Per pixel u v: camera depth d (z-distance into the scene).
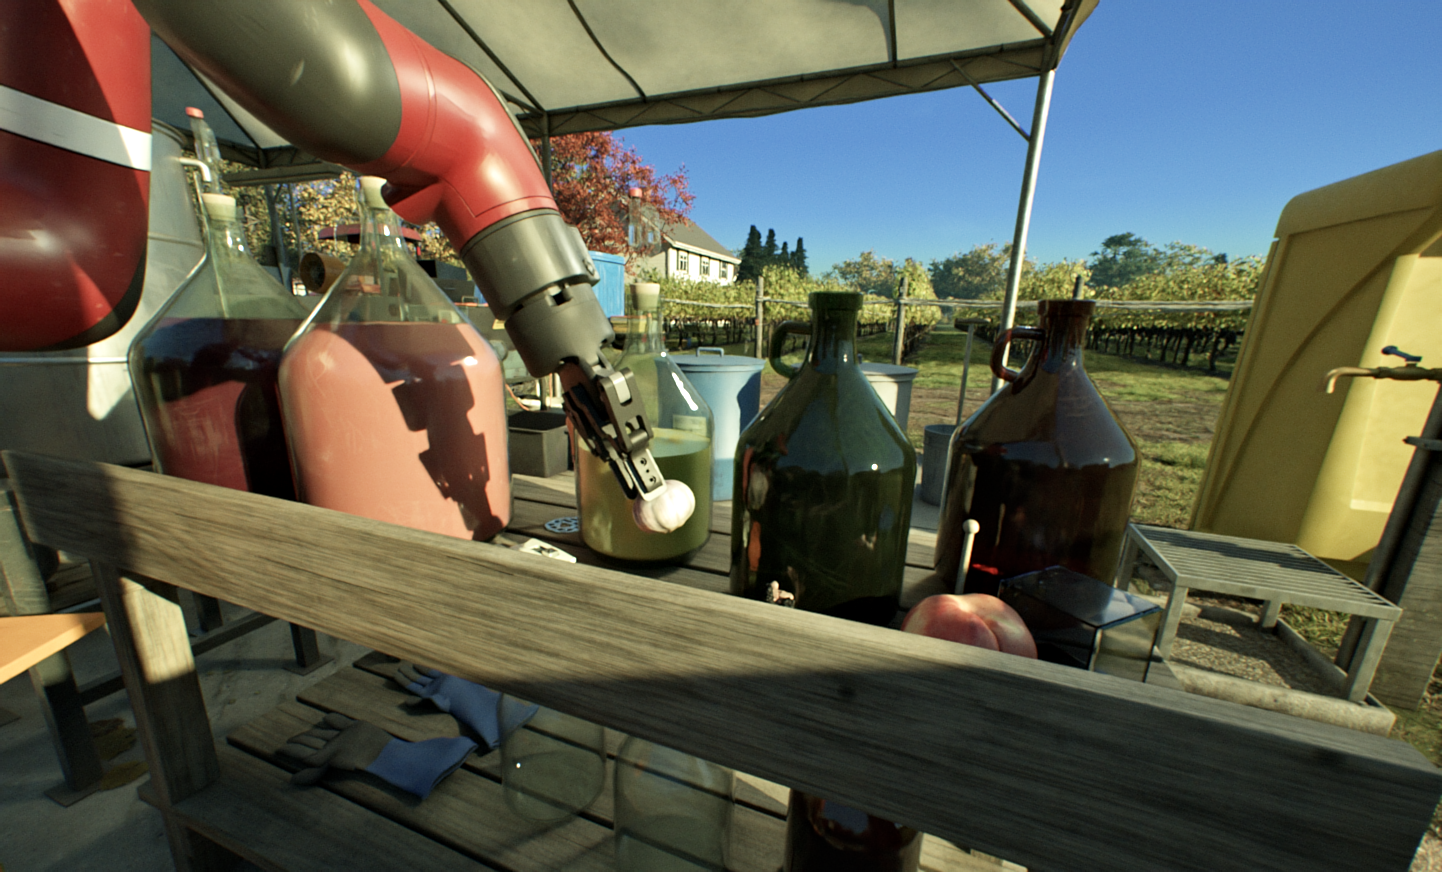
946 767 0.319
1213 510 2.142
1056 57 2.583
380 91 0.288
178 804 0.831
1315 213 1.772
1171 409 6.071
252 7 0.260
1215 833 0.274
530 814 0.819
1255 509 1.918
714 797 0.853
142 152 0.503
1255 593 1.297
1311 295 1.760
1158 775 0.277
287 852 0.758
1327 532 1.690
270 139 4.788
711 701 0.373
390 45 0.297
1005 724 0.300
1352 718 1.262
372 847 0.765
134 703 0.795
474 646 0.452
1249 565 1.420
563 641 0.412
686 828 0.800
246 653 1.470
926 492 2.783
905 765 0.329
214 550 0.570
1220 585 1.318
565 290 0.413
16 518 0.938
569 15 2.900
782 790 0.868
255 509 0.525
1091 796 0.292
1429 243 1.449
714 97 3.400
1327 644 1.620
